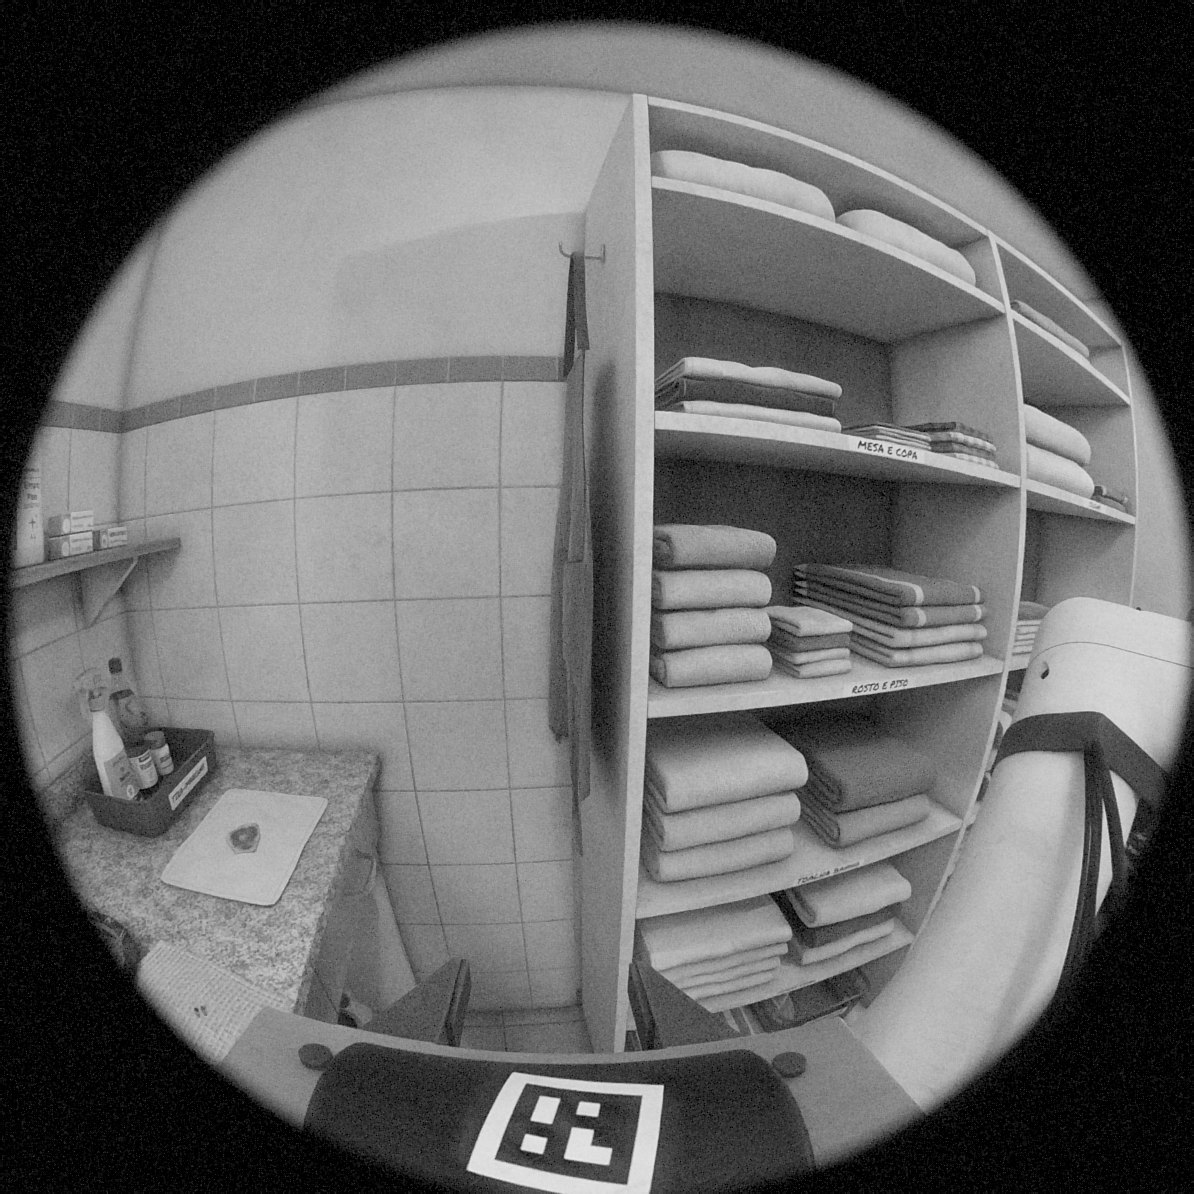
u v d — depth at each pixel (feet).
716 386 2.017
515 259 2.839
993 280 2.109
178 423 2.564
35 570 1.255
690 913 2.982
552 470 3.161
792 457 2.630
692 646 2.267
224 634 2.936
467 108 2.430
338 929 2.107
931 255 2.054
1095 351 2.797
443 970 0.379
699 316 3.066
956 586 2.529
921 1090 0.376
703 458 3.093
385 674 3.215
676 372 2.064
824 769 2.897
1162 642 0.496
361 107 2.231
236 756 2.916
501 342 2.955
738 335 3.137
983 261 2.126
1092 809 0.428
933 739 3.199
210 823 2.124
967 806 2.777
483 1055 0.209
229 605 2.909
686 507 3.315
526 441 3.095
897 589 2.449
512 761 3.494
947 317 2.492
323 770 2.925
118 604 2.618
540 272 2.890
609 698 2.501
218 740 3.054
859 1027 0.561
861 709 3.923
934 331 2.804
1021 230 3.021
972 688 2.842
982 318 2.312
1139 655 0.527
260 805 2.409
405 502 3.031
